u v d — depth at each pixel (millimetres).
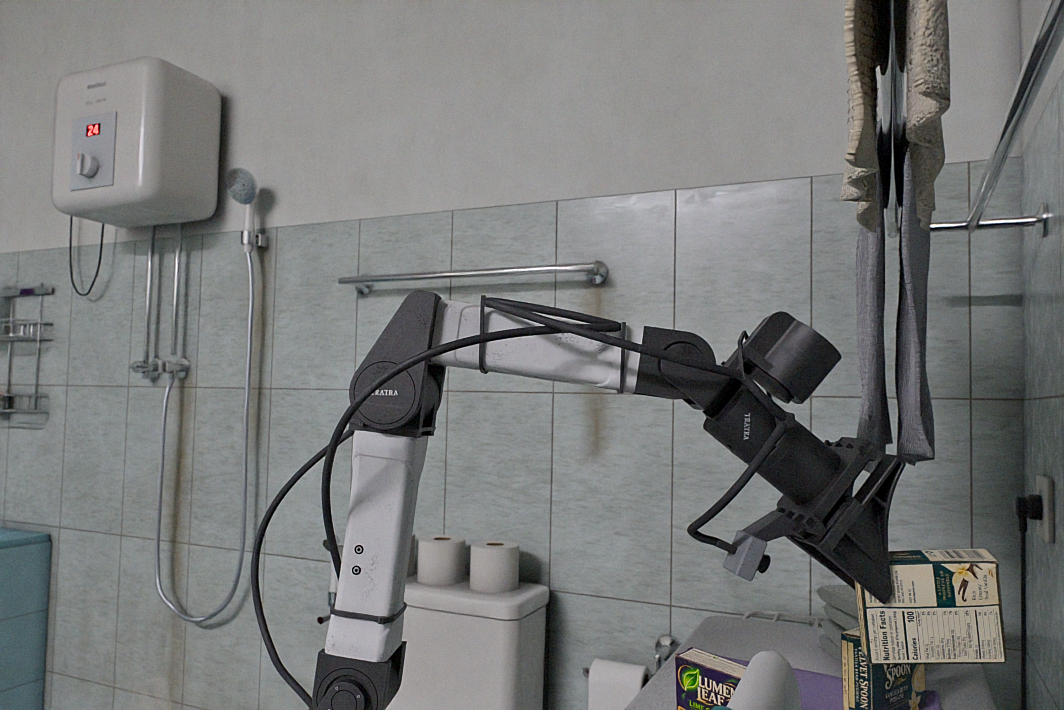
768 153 1478
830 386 1410
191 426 2051
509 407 1672
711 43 1535
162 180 1858
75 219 2288
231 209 2036
